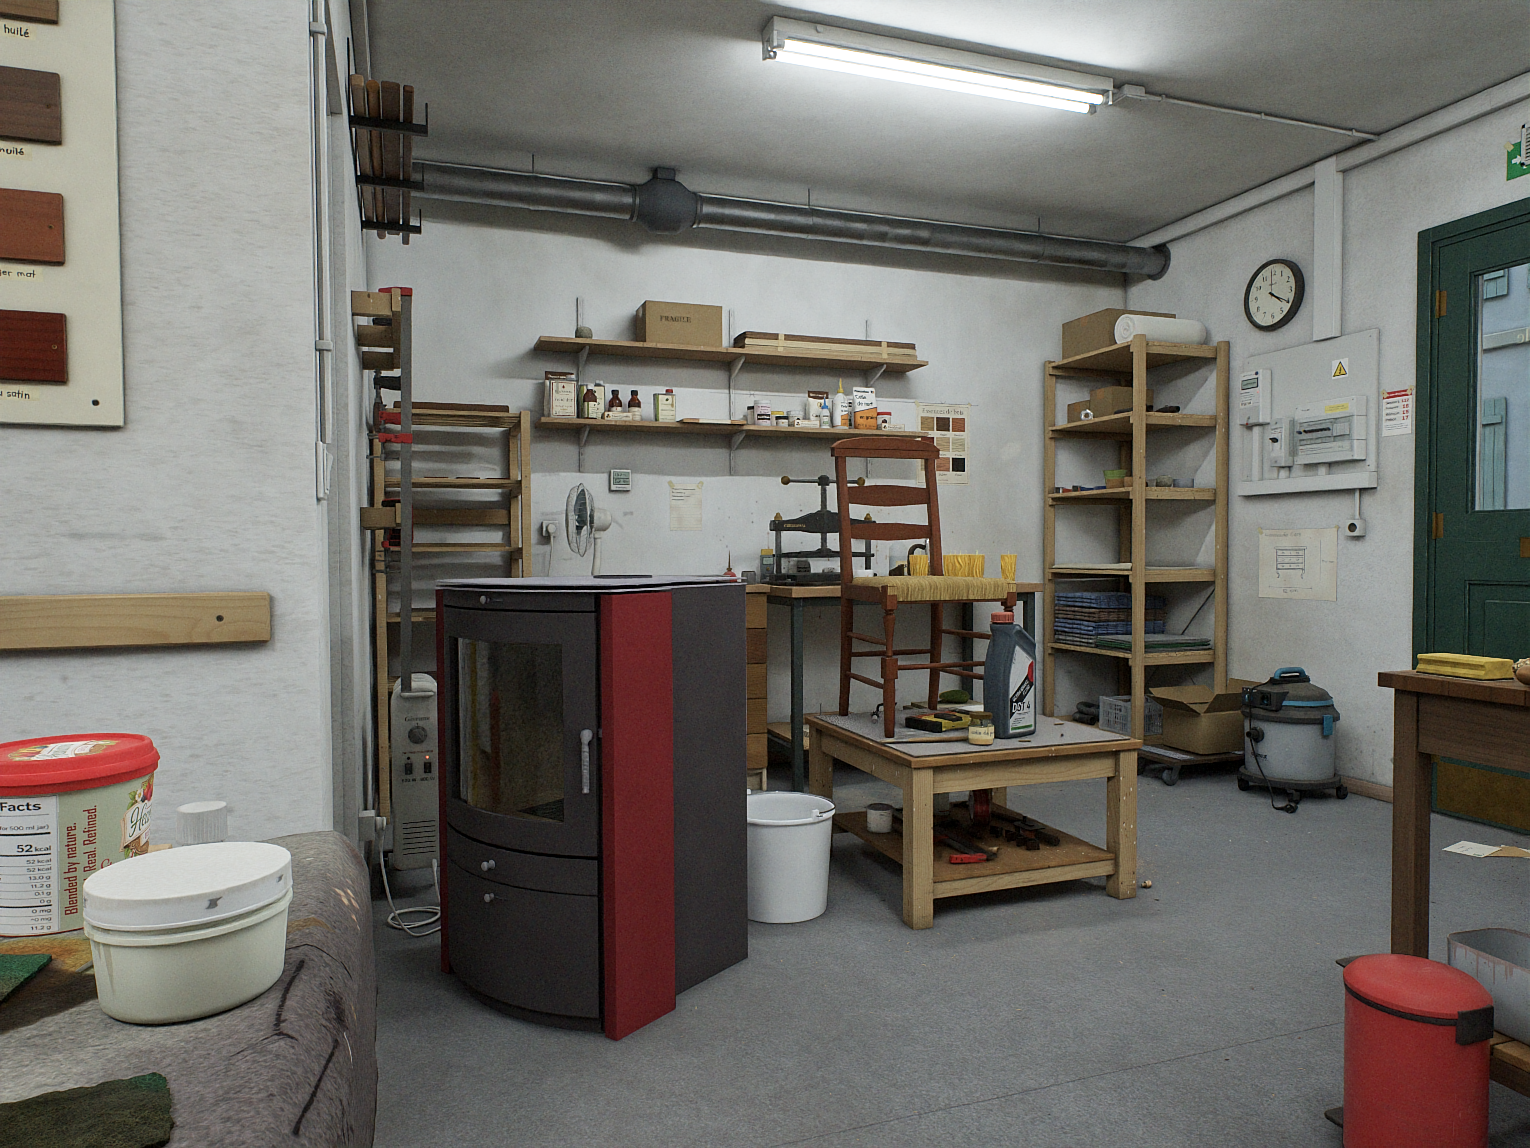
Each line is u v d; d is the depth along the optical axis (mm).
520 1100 1849
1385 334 3955
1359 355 4043
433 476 4204
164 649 1361
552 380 4161
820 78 3429
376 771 4159
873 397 4665
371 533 4129
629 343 4232
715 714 2379
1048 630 5184
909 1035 2088
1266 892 2940
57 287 1300
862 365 4715
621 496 4473
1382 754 3995
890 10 2999
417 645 4200
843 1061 1983
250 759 1400
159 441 1352
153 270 1345
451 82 3442
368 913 834
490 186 3963
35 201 1283
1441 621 3762
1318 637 4266
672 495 4550
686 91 3520
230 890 533
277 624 1407
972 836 3062
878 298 4870
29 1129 423
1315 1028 2108
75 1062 489
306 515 1415
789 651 4762
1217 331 4764
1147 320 4636
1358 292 4063
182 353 1359
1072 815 3801
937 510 3389
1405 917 1779
